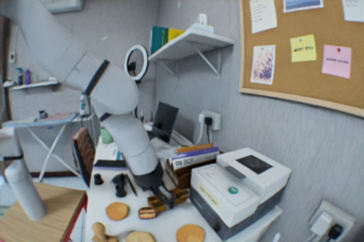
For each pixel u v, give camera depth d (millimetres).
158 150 331
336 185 215
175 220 341
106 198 392
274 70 385
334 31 182
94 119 1474
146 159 289
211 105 736
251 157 453
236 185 316
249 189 297
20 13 88
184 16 900
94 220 298
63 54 145
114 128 267
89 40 1233
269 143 439
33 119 961
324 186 248
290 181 356
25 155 1136
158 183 321
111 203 363
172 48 694
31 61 979
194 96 885
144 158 286
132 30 1396
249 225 297
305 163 314
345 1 115
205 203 334
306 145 314
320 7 189
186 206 395
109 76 203
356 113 170
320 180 263
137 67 1538
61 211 359
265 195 275
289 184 358
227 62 594
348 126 199
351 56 160
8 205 649
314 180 281
